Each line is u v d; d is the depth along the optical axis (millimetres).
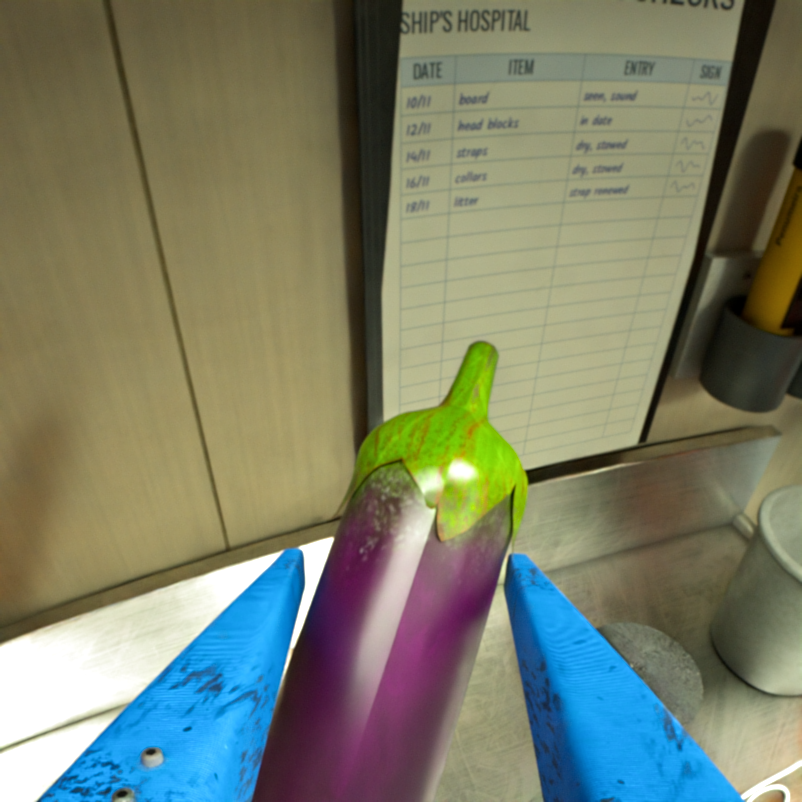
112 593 421
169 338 309
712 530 577
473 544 111
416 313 328
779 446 543
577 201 294
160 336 306
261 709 99
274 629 107
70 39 187
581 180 285
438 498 106
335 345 345
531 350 369
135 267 273
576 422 429
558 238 310
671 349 398
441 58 222
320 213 280
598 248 321
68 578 412
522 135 259
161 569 437
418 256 300
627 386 415
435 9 204
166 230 264
